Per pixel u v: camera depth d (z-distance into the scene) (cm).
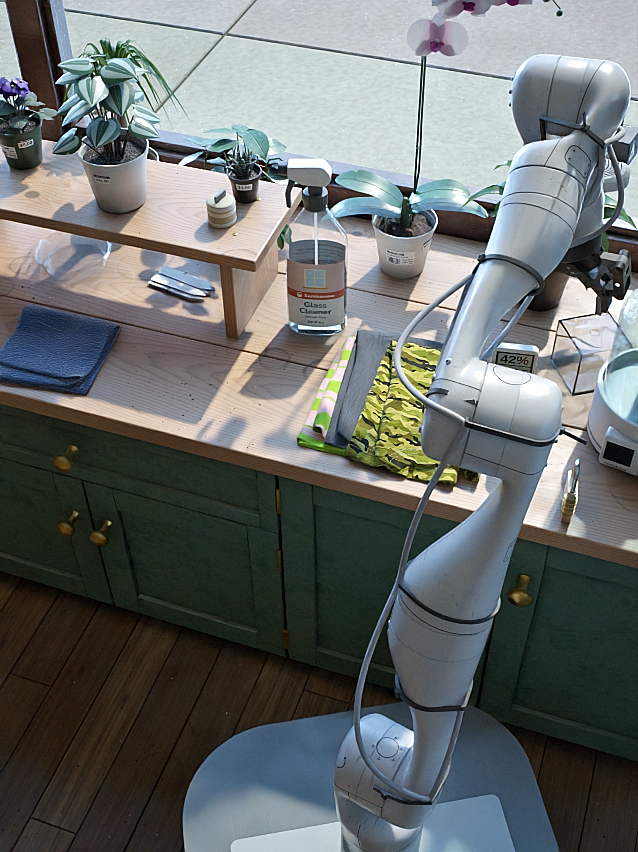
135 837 165.6
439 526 141.1
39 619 193.8
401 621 97.5
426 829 134.8
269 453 142.4
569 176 91.6
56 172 161.0
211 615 178.5
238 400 149.4
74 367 152.7
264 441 143.9
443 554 94.5
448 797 138.8
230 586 170.3
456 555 93.3
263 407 148.4
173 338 158.6
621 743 162.8
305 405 148.6
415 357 149.6
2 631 192.1
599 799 169.4
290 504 148.6
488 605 94.9
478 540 91.9
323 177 140.6
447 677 97.7
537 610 148.0
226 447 143.2
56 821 167.4
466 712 147.3
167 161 185.4
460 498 136.7
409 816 105.4
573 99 93.5
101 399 149.7
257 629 175.2
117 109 139.3
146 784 171.7
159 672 186.2
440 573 94.0
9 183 159.0
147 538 168.6
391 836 113.8
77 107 140.7
